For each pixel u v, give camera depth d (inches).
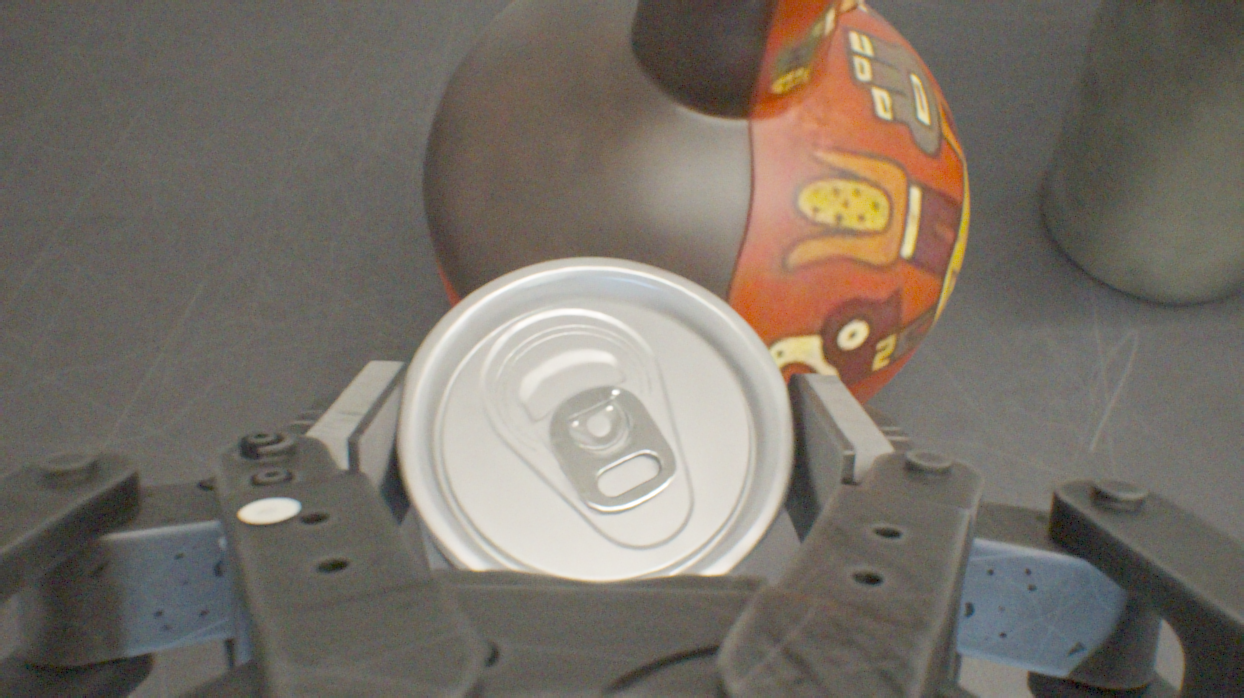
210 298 13.01
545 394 5.88
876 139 8.31
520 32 8.89
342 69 15.36
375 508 3.38
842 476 4.76
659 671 2.91
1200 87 10.81
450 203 8.79
